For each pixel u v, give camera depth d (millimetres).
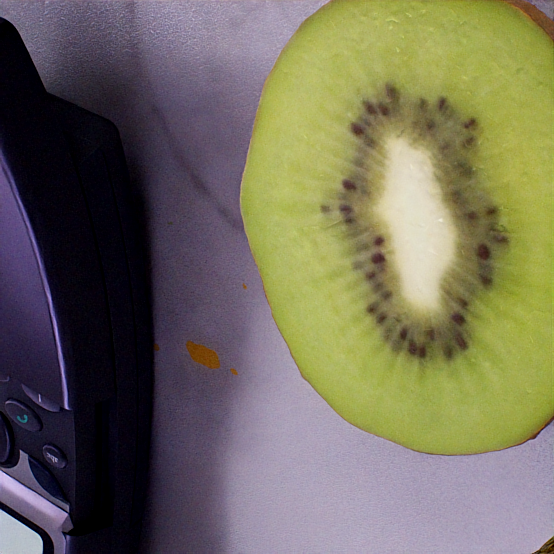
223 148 241
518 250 167
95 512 290
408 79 171
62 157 230
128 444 284
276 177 184
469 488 243
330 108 178
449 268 172
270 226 186
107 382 268
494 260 169
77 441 272
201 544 301
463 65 166
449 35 167
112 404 275
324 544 275
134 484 292
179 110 244
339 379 185
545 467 230
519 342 169
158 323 275
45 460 280
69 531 283
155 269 268
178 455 291
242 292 256
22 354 262
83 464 277
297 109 181
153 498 304
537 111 163
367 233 178
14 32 209
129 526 297
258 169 186
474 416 175
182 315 269
